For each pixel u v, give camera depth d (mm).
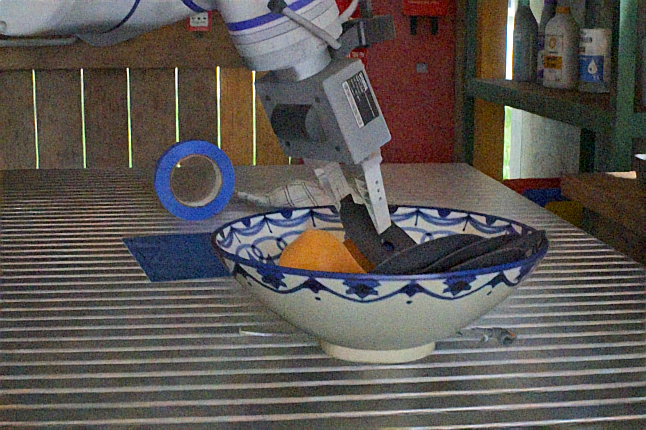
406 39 3787
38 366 887
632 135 1936
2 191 1818
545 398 816
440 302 806
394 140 3858
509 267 816
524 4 2899
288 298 827
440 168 2102
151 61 3682
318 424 764
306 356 925
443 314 824
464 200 1731
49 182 1913
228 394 825
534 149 3789
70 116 3704
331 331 853
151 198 1743
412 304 801
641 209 1372
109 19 829
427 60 3812
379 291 788
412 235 1058
